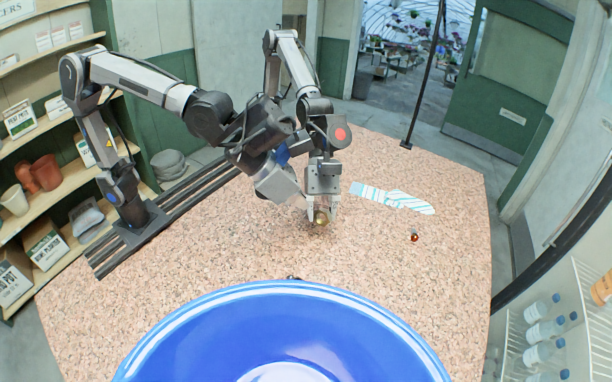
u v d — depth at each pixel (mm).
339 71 3506
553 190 1069
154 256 492
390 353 173
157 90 289
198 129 318
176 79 326
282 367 333
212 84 2018
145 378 129
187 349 177
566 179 932
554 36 1337
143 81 281
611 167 232
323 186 499
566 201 890
